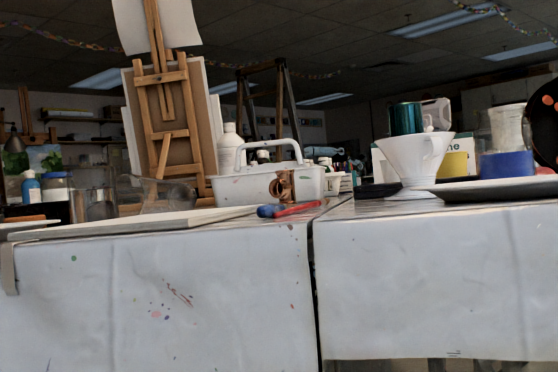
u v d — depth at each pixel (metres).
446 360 2.214
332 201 0.989
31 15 4.346
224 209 0.764
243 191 1.106
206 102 1.814
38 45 5.161
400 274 0.477
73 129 7.436
